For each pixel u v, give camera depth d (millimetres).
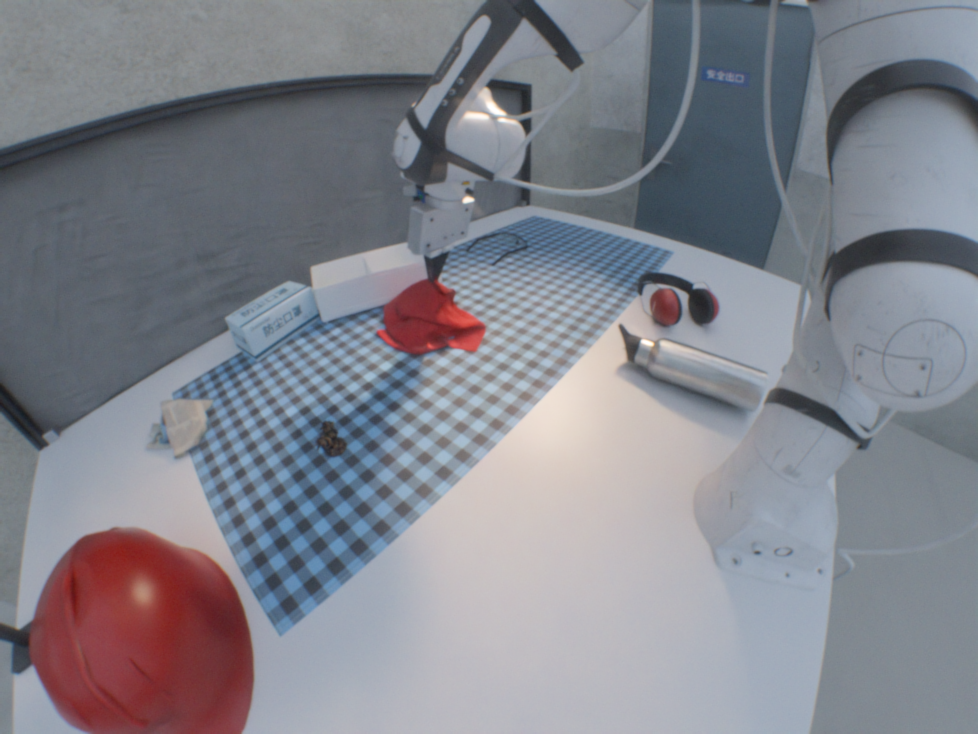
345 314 772
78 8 242
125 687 121
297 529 373
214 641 211
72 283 414
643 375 612
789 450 255
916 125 100
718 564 322
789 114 1173
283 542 355
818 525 262
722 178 1580
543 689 239
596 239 1192
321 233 893
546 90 1456
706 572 320
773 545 292
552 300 831
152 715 126
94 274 447
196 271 646
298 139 722
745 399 484
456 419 537
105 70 333
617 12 226
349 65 755
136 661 138
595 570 342
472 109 419
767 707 184
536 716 218
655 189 1870
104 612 145
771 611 264
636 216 2036
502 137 398
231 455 456
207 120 528
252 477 429
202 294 676
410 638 281
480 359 655
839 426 214
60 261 383
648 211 1969
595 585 328
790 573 287
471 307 808
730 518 322
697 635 263
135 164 442
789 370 269
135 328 558
